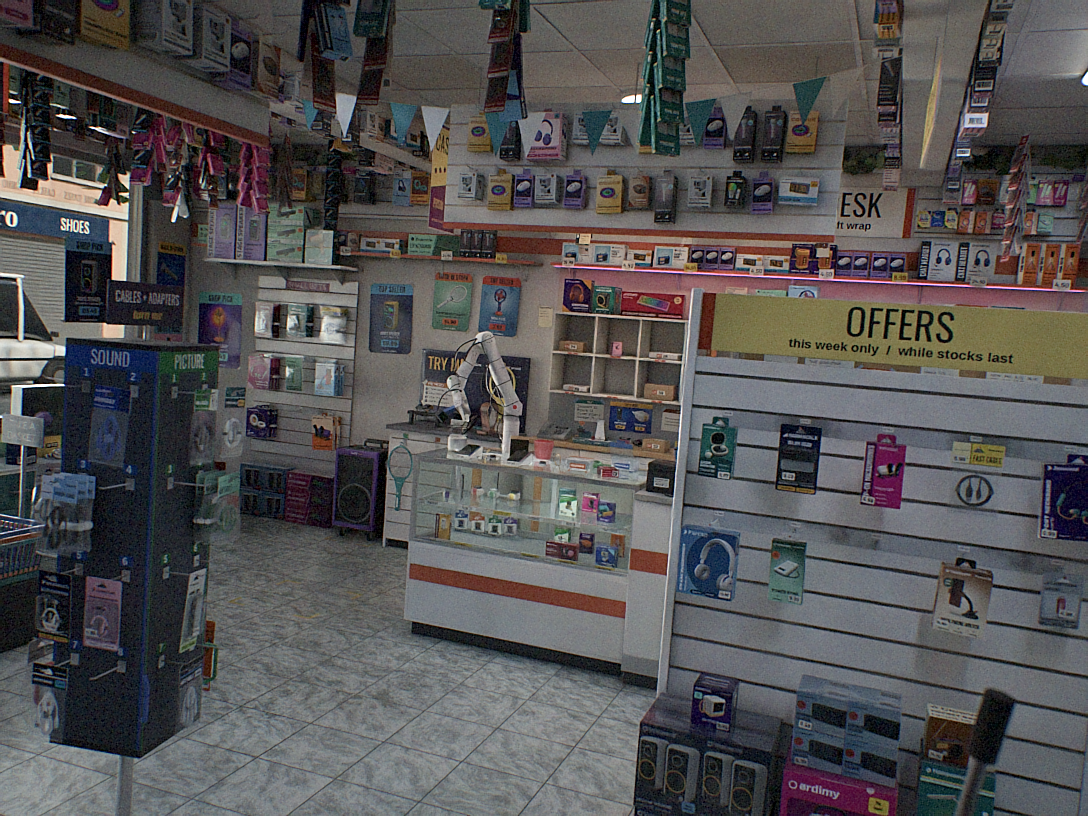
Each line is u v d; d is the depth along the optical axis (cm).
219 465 267.0
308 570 598.0
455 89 514.1
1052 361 248.7
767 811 255.3
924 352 259.4
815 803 247.5
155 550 235.4
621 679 451.6
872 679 267.3
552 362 635.9
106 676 238.6
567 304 636.6
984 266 551.2
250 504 742.7
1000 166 551.8
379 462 678.0
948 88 360.8
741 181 415.5
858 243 588.3
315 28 229.2
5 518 455.7
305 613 513.9
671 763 260.3
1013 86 436.3
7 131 610.6
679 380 631.3
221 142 602.1
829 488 269.8
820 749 251.0
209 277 765.2
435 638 489.0
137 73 228.7
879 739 245.4
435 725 385.5
